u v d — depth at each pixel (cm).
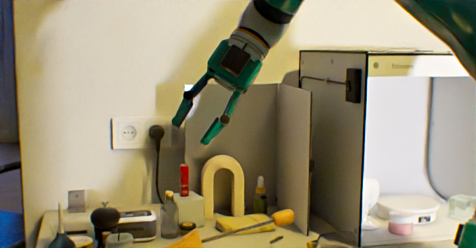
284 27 85.4
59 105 138.7
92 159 142.8
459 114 145.7
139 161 146.0
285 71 152.9
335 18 154.5
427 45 163.2
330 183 129.9
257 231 124.8
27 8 133.5
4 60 647.1
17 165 225.7
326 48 155.1
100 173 143.8
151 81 143.8
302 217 125.6
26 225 140.8
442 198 152.5
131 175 146.0
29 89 136.3
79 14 136.9
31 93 136.6
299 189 127.3
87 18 137.5
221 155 135.7
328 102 129.7
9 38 643.6
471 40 43.1
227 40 82.9
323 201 134.3
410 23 160.7
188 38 144.7
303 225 125.1
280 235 123.6
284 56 152.2
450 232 124.8
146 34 141.8
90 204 144.3
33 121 137.6
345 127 121.1
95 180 143.7
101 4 137.9
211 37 146.2
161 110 145.6
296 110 128.1
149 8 141.0
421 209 128.8
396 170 157.9
